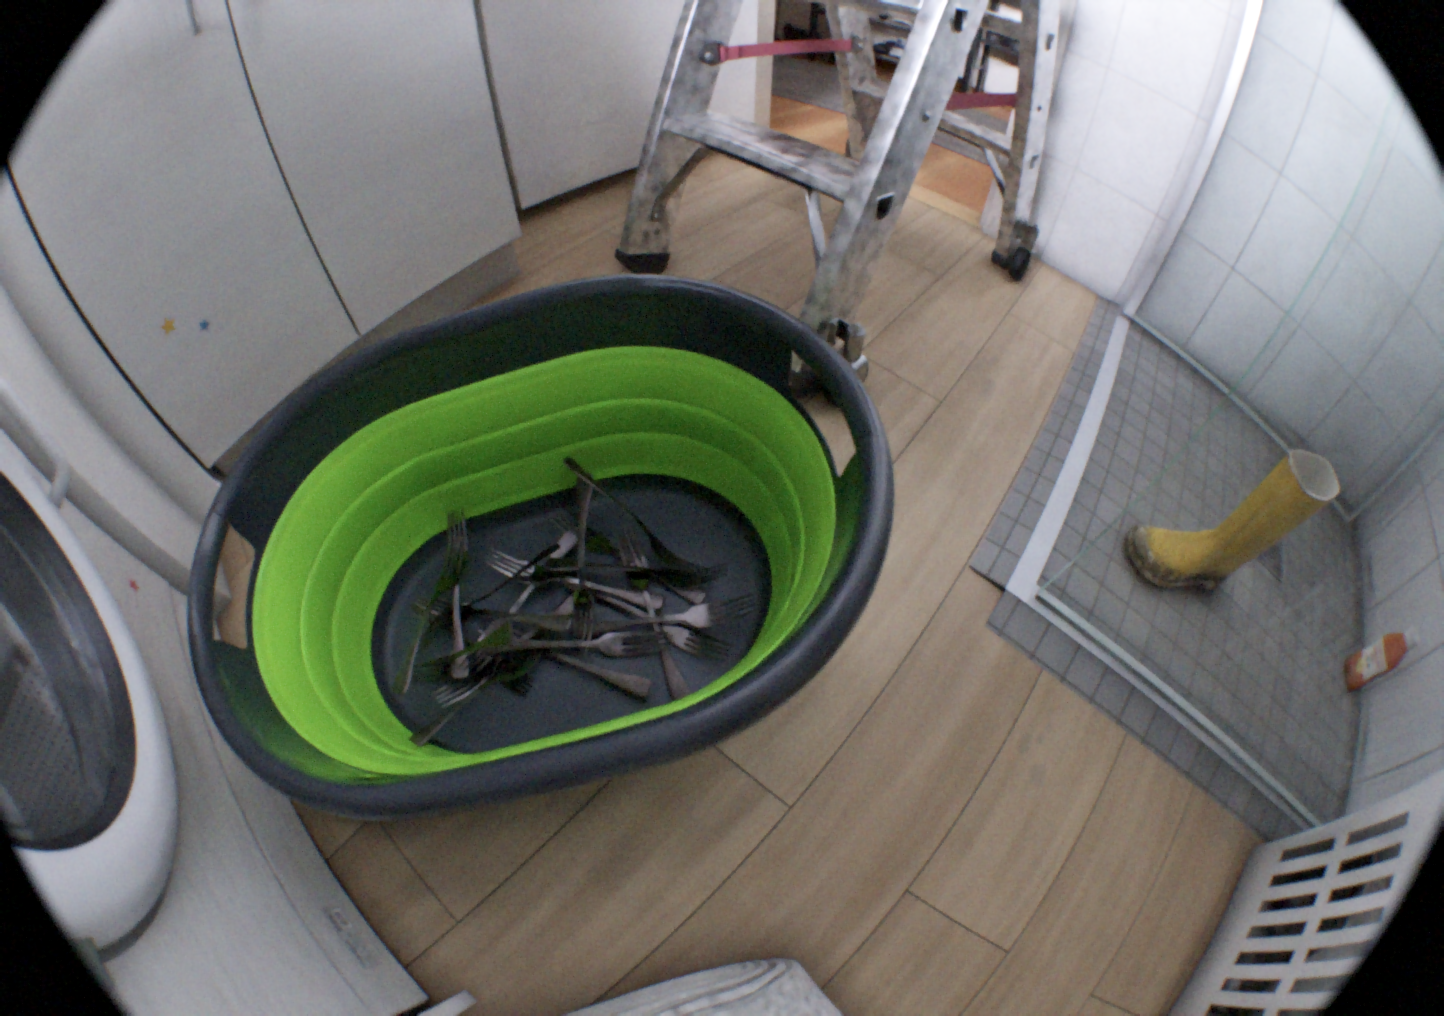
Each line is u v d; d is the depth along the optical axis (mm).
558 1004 335
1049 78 562
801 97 1632
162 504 470
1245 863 336
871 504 333
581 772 245
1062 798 441
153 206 300
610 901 403
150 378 410
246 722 248
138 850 127
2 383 119
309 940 247
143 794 168
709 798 464
